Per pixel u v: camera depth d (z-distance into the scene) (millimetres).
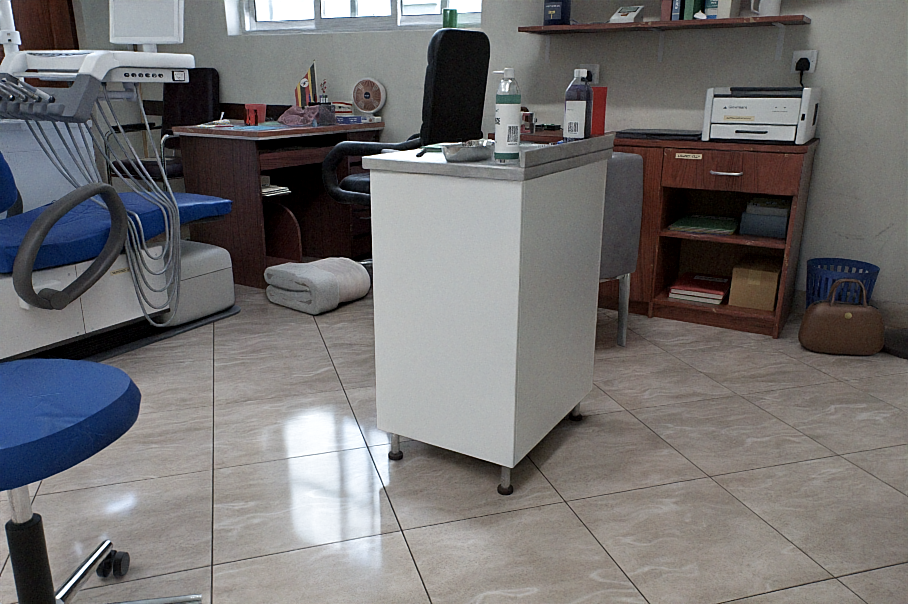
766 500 1774
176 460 1943
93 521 1680
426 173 1636
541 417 1841
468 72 3247
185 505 1740
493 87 3683
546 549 1581
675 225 3005
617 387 2413
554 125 3452
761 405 2288
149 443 2033
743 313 2911
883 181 2931
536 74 3551
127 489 1808
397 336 1808
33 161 2878
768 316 2866
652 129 3126
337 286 3144
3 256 2232
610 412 2233
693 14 2944
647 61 3273
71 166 3011
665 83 3256
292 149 3747
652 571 1515
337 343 2801
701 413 2229
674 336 2896
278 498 1768
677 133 2902
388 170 1688
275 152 3439
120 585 1470
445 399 1780
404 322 1786
